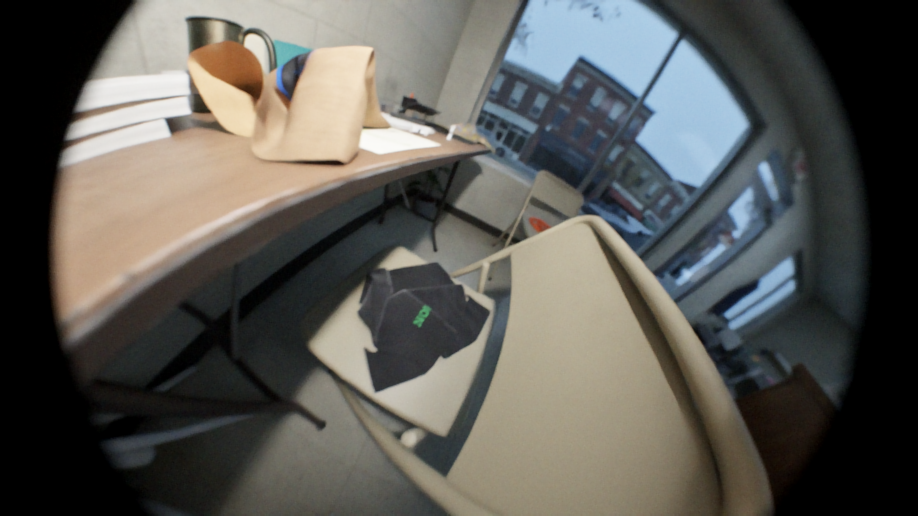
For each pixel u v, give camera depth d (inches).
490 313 17.02
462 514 2.10
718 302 43.15
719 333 44.67
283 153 2.71
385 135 7.71
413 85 29.45
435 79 34.33
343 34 11.38
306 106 2.79
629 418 2.53
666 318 3.28
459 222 63.03
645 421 2.20
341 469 10.36
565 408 3.91
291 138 2.73
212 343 10.90
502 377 6.51
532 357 6.54
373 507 8.38
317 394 15.42
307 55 3.14
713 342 42.03
